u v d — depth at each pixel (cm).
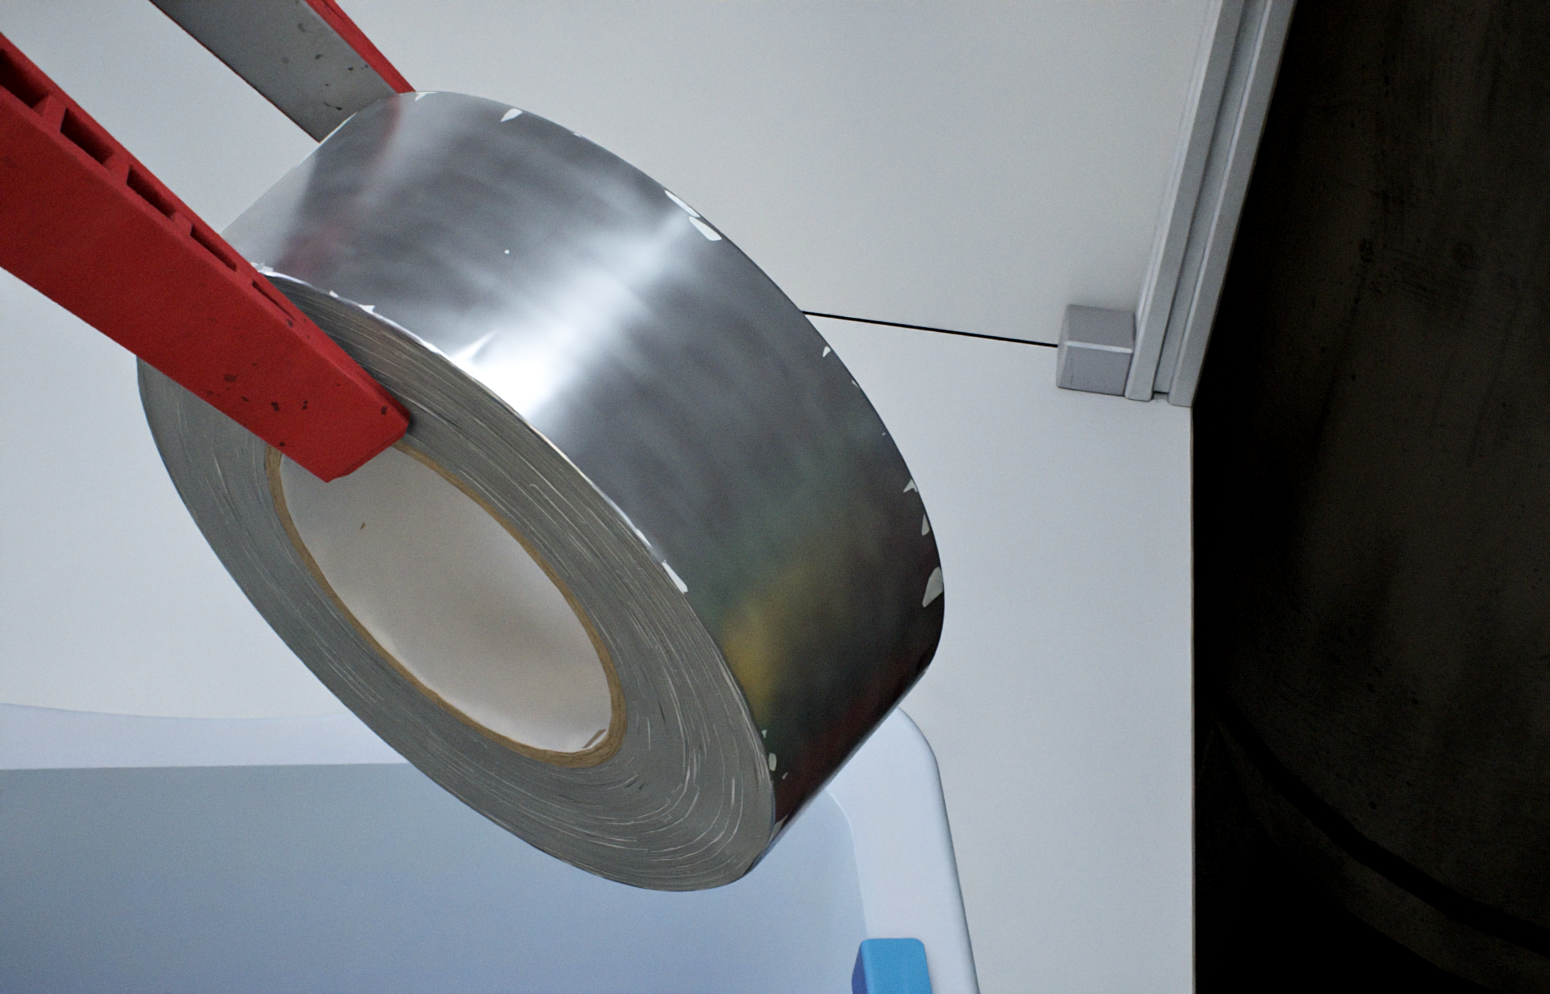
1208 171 130.9
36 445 130.6
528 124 54.1
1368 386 172.7
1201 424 197.8
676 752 55.6
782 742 53.7
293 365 51.6
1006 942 117.5
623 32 131.4
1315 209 174.5
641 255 52.6
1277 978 222.0
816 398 53.1
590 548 52.4
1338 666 183.5
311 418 52.4
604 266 52.4
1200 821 203.0
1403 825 185.5
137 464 130.4
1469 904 185.5
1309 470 180.1
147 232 49.4
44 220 49.0
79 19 133.4
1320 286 174.9
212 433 58.8
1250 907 226.2
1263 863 229.2
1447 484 170.3
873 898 75.0
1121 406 138.7
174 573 126.4
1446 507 171.1
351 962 80.8
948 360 139.7
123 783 75.9
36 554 126.4
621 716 56.0
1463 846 183.3
